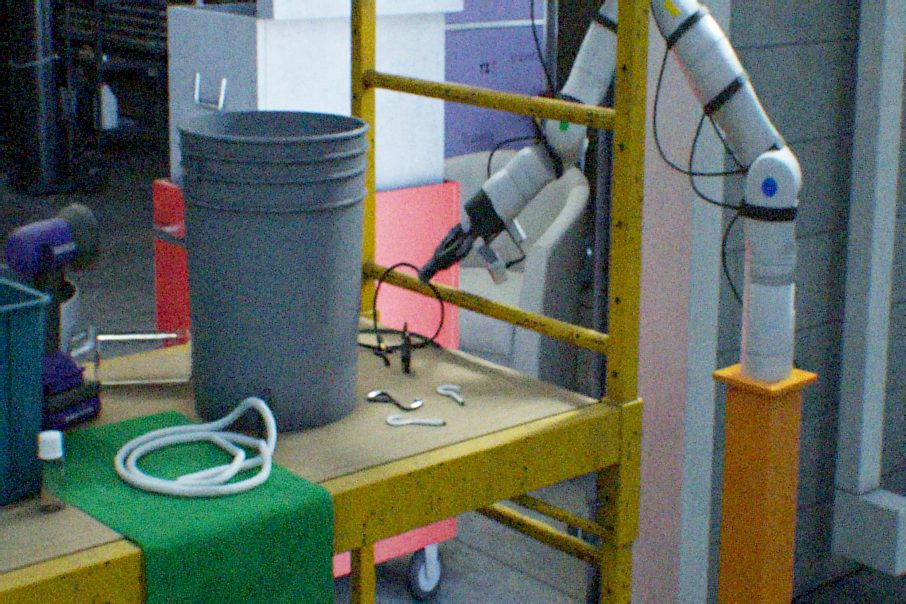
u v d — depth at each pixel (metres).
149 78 14.425
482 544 4.655
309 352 2.412
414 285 2.969
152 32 14.116
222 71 3.780
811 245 4.176
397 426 2.457
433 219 4.049
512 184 2.819
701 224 3.781
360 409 2.532
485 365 2.779
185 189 2.431
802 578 4.358
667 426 3.883
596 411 2.556
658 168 3.819
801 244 4.146
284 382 2.407
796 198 2.844
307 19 3.738
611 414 2.559
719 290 3.941
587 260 8.225
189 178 2.388
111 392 2.589
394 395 2.605
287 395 2.412
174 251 3.975
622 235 2.540
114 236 8.534
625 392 2.579
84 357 6.389
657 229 3.842
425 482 2.304
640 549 3.997
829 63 4.120
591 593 4.178
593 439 2.538
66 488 2.176
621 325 2.562
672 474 3.887
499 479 2.406
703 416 3.886
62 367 2.403
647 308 3.894
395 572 4.453
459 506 2.357
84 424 2.435
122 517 2.082
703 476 3.919
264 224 2.353
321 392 2.438
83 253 2.417
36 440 2.133
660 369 3.882
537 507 2.492
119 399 2.555
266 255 2.362
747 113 2.865
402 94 3.963
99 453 2.311
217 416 2.442
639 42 2.488
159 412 2.497
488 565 4.512
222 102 3.781
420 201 4.011
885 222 4.164
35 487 2.144
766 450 2.873
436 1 3.907
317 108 3.793
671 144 3.780
